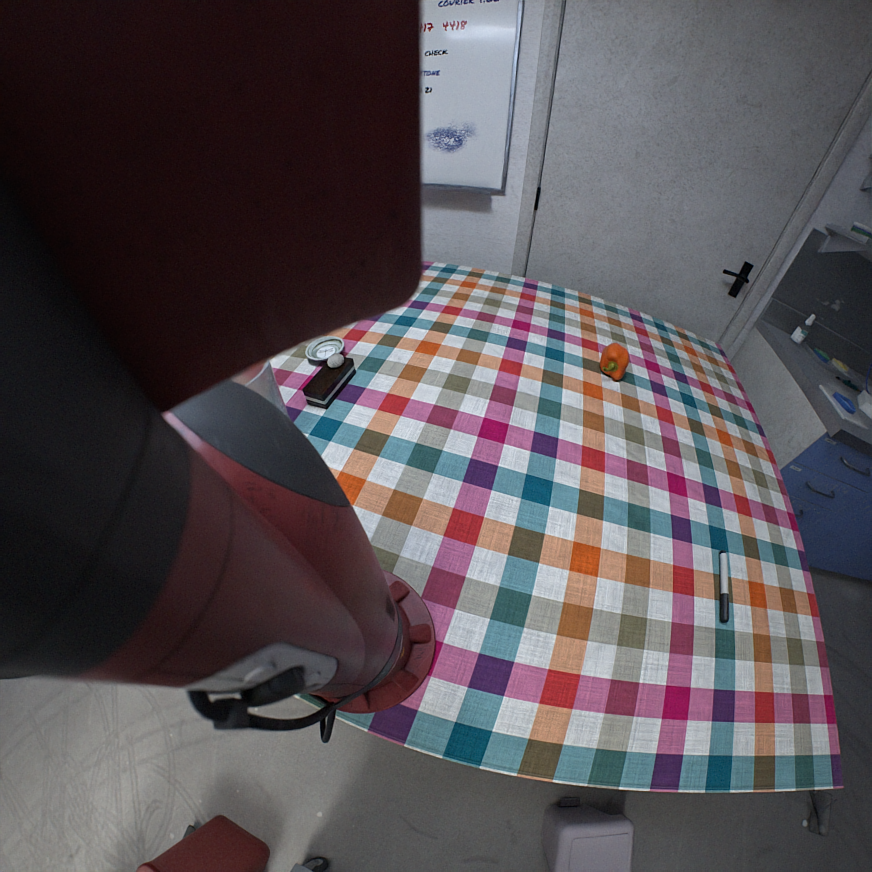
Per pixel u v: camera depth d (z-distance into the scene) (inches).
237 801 22.19
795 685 9.77
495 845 20.74
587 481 20.38
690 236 29.55
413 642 14.07
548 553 17.40
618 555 17.04
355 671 7.16
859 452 18.08
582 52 17.85
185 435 4.51
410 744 11.09
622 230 33.59
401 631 10.60
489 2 15.75
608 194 30.54
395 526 18.53
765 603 13.56
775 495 18.85
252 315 2.68
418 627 14.28
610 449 22.06
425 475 20.70
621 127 23.11
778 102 12.77
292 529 5.63
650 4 11.58
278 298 2.73
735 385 28.33
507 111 25.97
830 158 13.21
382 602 8.36
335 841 20.67
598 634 14.23
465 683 13.09
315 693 7.56
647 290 38.65
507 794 25.16
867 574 29.89
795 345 27.80
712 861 14.35
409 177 2.56
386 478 20.53
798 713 8.70
